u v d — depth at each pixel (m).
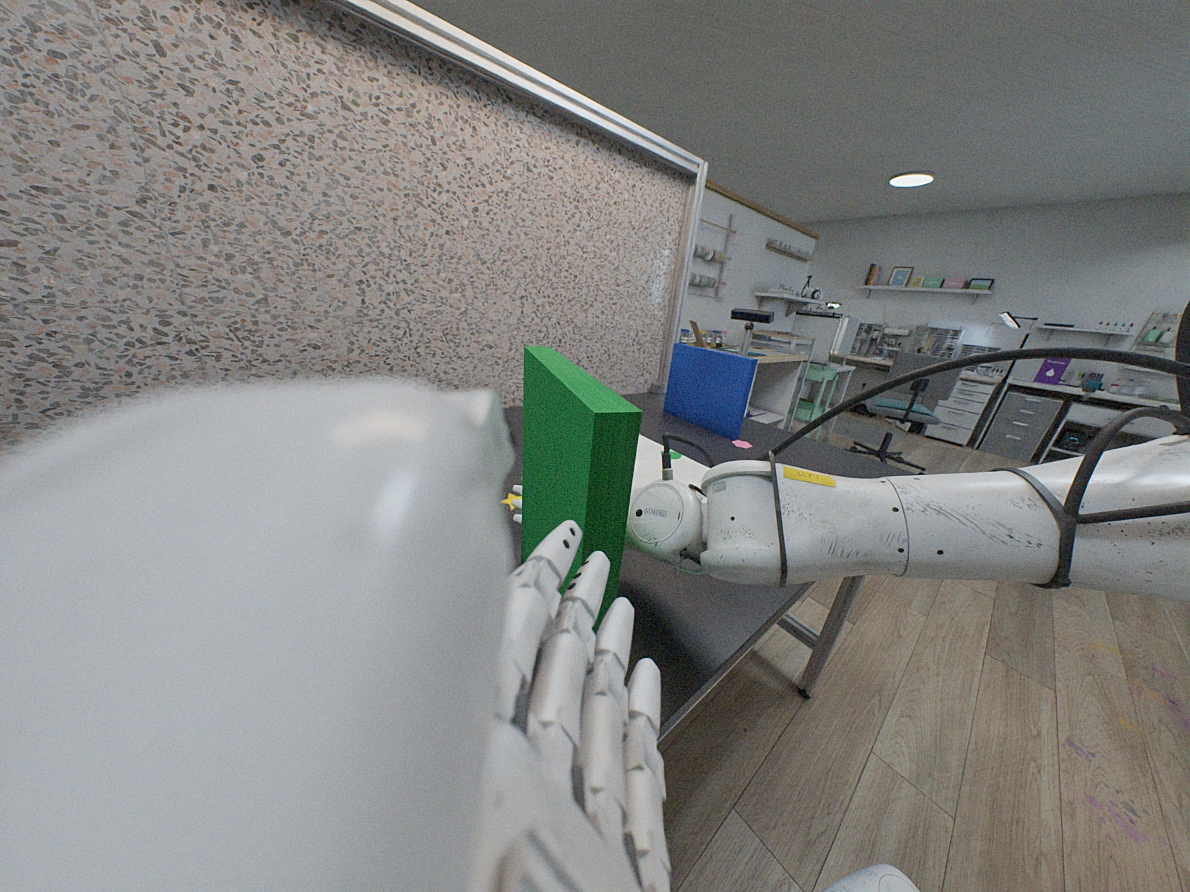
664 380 1.383
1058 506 0.230
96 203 0.511
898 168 3.178
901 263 4.532
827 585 1.634
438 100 0.709
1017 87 2.013
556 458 0.250
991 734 1.091
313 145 0.624
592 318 1.114
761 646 1.299
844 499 0.285
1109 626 1.571
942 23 1.651
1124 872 0.830
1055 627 1.532
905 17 1.640
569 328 1.074
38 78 0.456
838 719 1.086
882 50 1.849
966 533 0.248
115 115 0.498
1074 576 0.234
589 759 0.088
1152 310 3.277
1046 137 2.465
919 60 1.891
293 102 0.594
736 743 0.998
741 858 0.788
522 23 1.931
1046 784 0.981
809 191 3.978
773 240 2.436
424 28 0.641
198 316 0.606
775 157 3.222
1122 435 3.505
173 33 0.505
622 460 0.189
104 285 0.538
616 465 0.189
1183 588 0.216
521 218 0.882
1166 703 1.248
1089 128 2.315
